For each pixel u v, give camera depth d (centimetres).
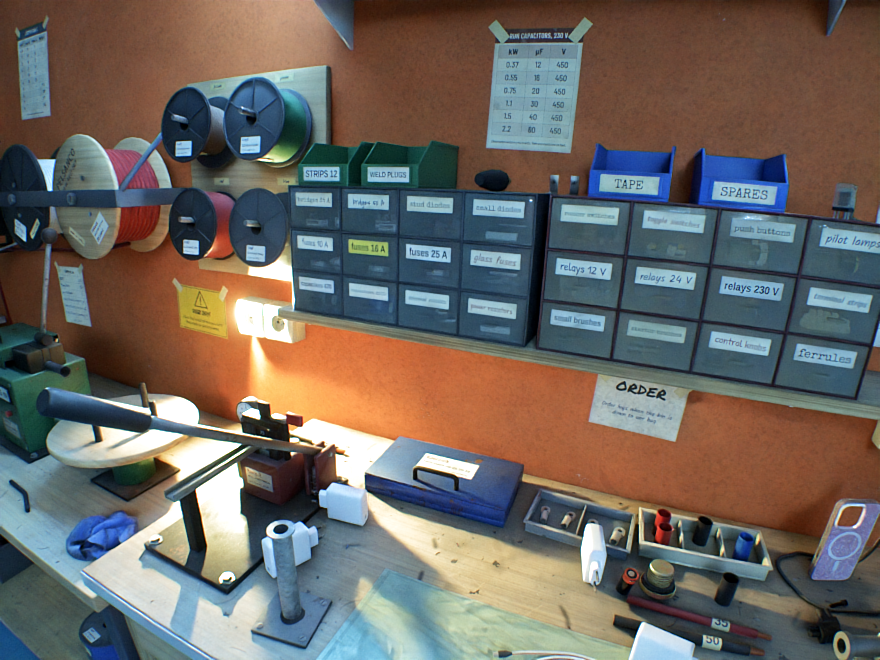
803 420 73.7
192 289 122.8
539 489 87.2
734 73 65.4
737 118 67.0
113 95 117.8
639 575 69.2
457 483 82.5
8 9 130.0
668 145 71.9
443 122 85.2
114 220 101.4
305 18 90.3
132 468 95.1
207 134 91.8
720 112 67.7
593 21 71.2
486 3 76.7
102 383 145.6
